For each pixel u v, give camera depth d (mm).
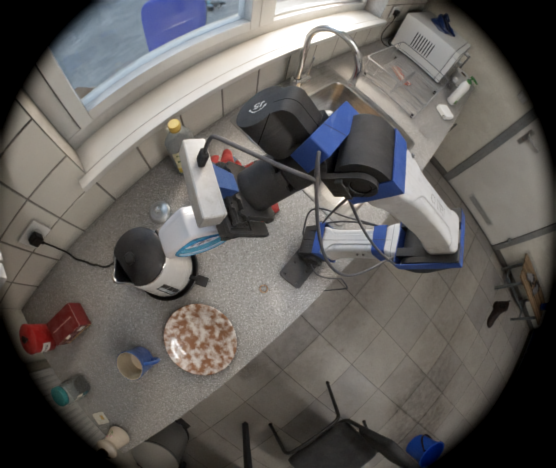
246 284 677
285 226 732
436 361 1541
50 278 590
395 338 1566
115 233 664
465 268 1787
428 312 1643
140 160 657
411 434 1342
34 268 515
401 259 411
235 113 817
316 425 1341
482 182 1639
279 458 1235
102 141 531
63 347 538
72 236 612
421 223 287
